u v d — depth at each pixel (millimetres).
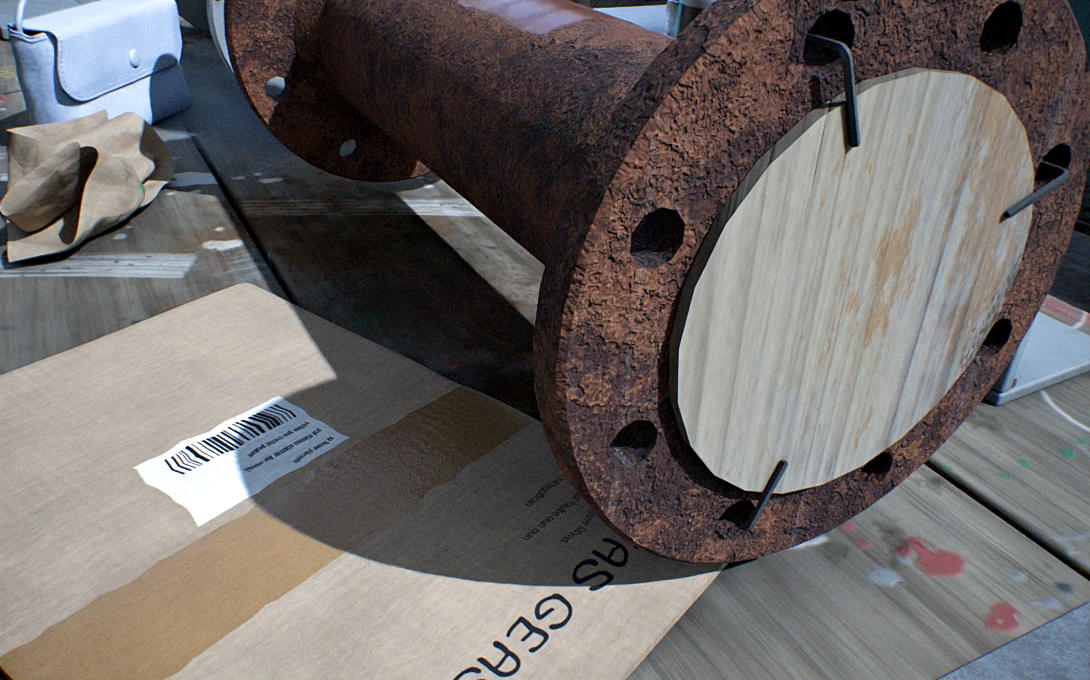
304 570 333
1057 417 463
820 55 249
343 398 431
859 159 255
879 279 285
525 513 368
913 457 356
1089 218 2830
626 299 245
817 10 230
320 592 324
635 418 269
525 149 360
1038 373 486
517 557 346
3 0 1214
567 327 240
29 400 422
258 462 385
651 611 327
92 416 413
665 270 247
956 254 299
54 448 390
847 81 237
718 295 254
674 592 335
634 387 262
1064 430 453
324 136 638
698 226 245
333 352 470
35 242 579
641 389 264
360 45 520
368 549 344
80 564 330
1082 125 307
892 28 245
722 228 243
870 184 263
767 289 262
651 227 256
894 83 248
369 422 417
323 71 600
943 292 305
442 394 440
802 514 337
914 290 297
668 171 231
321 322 499
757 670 311
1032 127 295
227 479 374
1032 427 454
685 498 298
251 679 291
